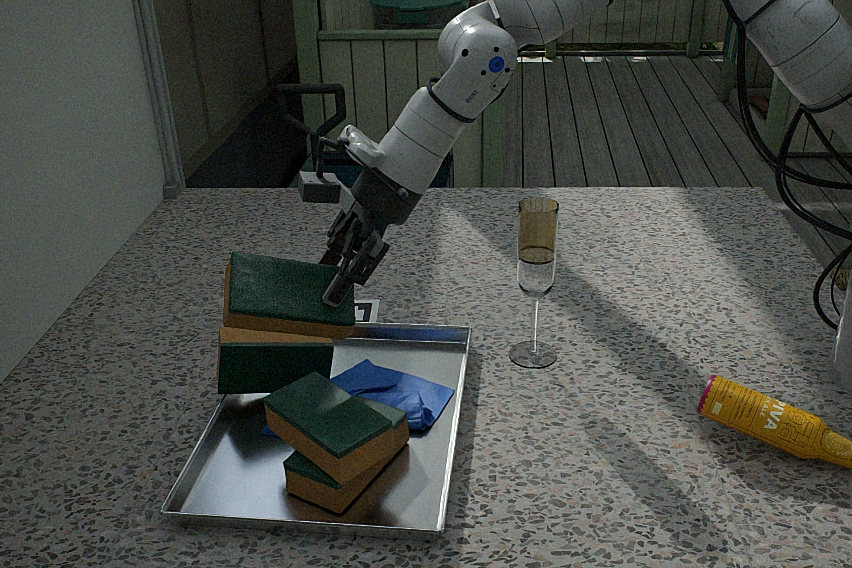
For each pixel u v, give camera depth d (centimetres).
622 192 174.7
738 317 129.4
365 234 95.1
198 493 97.8
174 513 91.6
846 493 95.0
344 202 95.5
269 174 334.9
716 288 137.7
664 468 99.6
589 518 92.7
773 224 158.9
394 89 283.6
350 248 96.0
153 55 166.8
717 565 86.3
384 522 92.9
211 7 268.9
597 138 435.1
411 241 156.6
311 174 95.3
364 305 135.8
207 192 181.0
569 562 87.2
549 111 478.8
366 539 90.8
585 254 149.9
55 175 133.6
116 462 103.2
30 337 126.5
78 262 141.3
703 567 86.2
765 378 115.1
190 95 255.6
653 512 93.2
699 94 500.6
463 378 112.6
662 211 165.6
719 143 423.3
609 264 146.2
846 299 109.5
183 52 249.4
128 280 145.8
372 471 98.1
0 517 95.3
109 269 149.7
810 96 98.3
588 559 87.5
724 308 131.9
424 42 275.1
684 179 381.8
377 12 292.4
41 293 129.6
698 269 143.7
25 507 96.7
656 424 106.9
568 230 159.0
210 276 146.3
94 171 146.8
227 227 164.5
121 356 124.4
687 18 569.8
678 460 100.7
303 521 89.9
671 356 120.4
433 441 105.0
